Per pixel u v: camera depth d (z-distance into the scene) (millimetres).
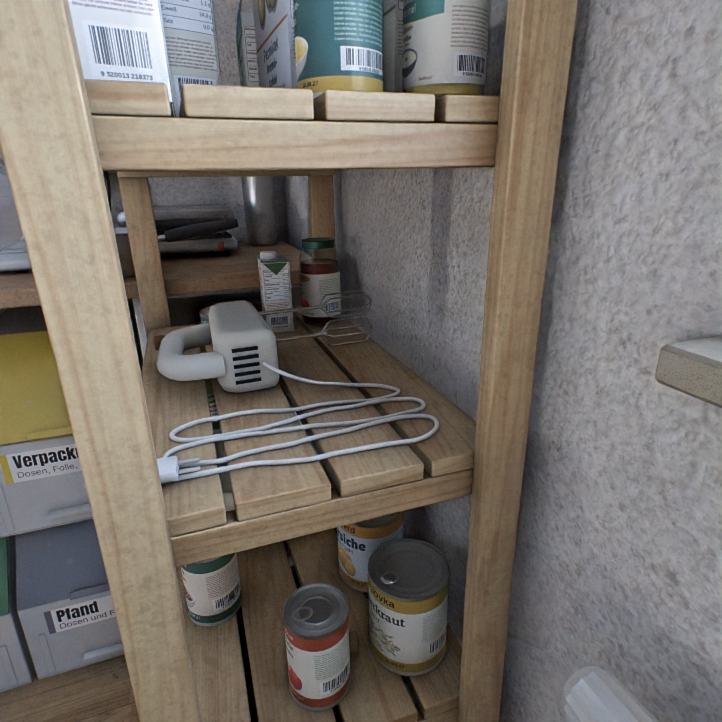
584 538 435
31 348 1005
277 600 712
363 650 636
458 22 374
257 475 440
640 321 352
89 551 1119
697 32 293
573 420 428
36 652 1107
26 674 1114
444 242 597
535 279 405
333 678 557
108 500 344
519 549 533
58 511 1012
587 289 394
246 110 315
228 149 318
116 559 360
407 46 396
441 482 468
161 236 951
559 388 439
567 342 422
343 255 983
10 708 1074
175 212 1089
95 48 338
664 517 355
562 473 451
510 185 370
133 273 919
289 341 803
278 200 1429
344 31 350
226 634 662
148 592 378
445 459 461
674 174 315
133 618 380
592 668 353
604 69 354
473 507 483
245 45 673
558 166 406
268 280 820
